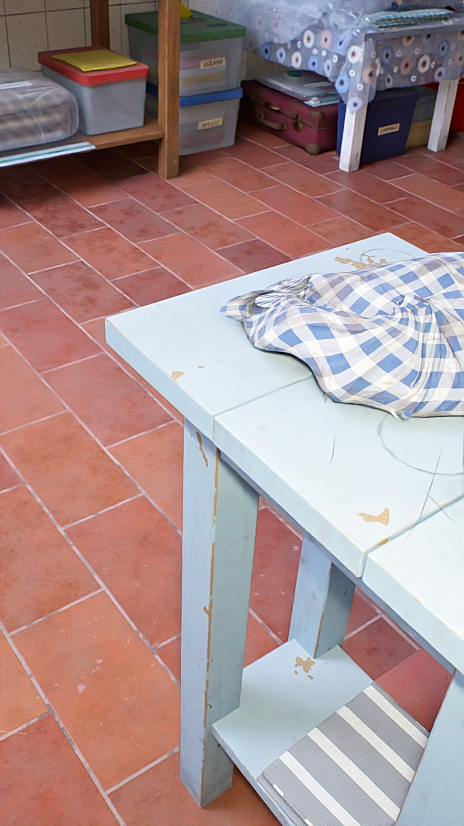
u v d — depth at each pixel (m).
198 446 0.679
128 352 0.611
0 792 1.032
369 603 1.323
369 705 0.919
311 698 0.948
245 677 0.967
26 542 1.390
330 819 0.810
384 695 0.929
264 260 2.305
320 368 0.526
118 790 1.044
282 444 0.514
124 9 2.942
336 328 0.530
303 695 0.951
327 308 0.546
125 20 2.907
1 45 2.740
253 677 0.968
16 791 1.034
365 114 2.808
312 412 0.543
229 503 0.702
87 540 1.402
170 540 1.413
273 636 1.260
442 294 0.555
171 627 1.263
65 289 2.113
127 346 0.609
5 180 2.698
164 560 1.375
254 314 0.624
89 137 2.583
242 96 2.973
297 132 3.061
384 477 0.493
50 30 2.816
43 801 1.026
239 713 0.928
